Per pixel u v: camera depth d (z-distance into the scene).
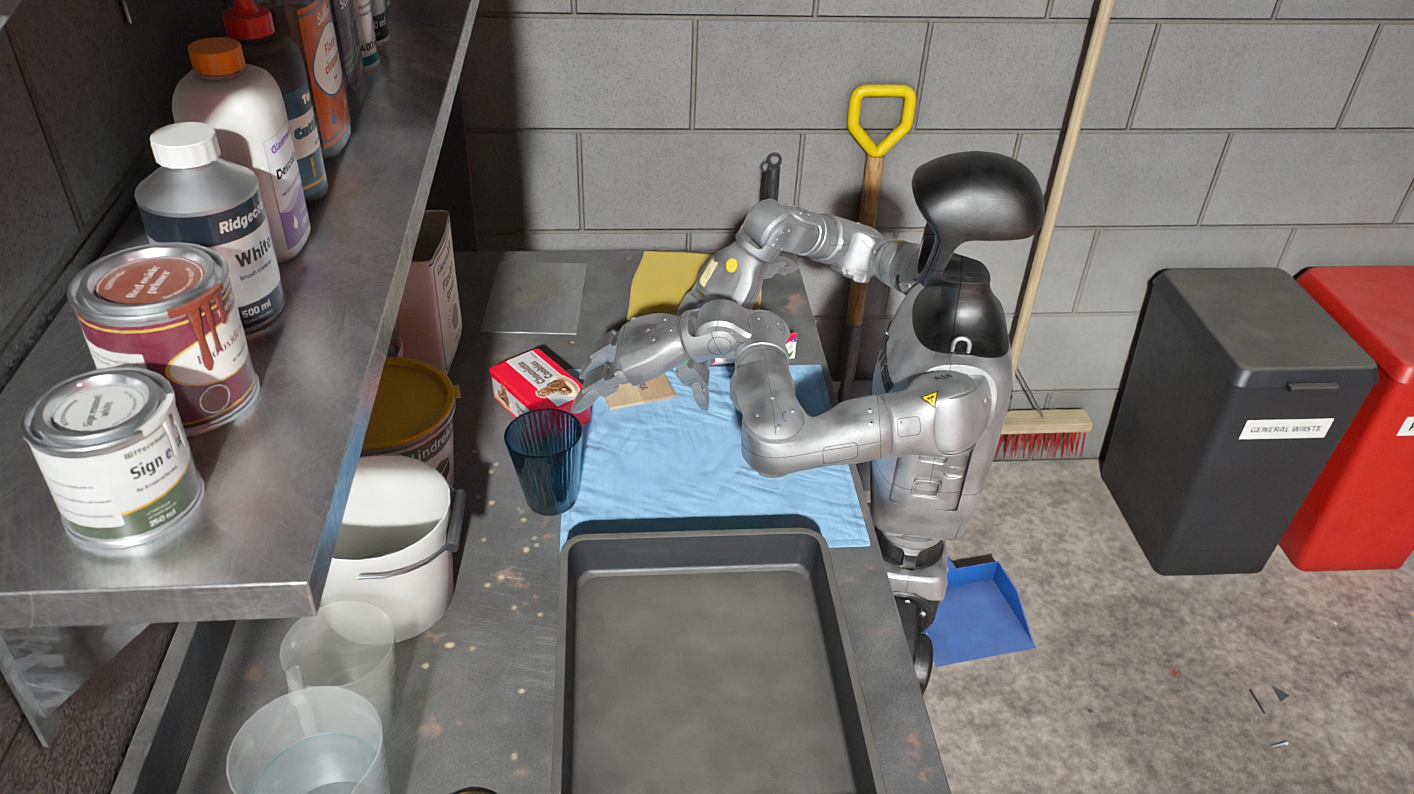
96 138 0.892
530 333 1.573
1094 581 2.457
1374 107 2.250
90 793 0.863
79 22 0.869
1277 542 2.429
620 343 1.233
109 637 0.739
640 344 1.214
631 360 1.207
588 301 1.648
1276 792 2.047
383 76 1.205
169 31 1.045
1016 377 2.611
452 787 0.990
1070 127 2.144
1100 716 2.166
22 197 0.779
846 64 2.100
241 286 0.780
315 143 0.944
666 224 2.281
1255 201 2.364
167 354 0.669
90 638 0.738
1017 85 2.156
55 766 0.810
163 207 0.735
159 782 0.941
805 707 1.070
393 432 1.193
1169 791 2.038
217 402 0.707
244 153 0.820
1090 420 2.604
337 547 1.171
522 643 1.124
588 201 2.234
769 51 2.072
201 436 0.709
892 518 1.324
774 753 1.028
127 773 0.902
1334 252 2.464
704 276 1.427
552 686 1.082
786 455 1.085
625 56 2.056
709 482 1.330
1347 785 2.065
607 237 2.289
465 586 1.183
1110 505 2.662
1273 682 2.251
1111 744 2.115
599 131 2.143
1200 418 2.247
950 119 2.188
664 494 1.310
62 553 0.624
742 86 2.110
